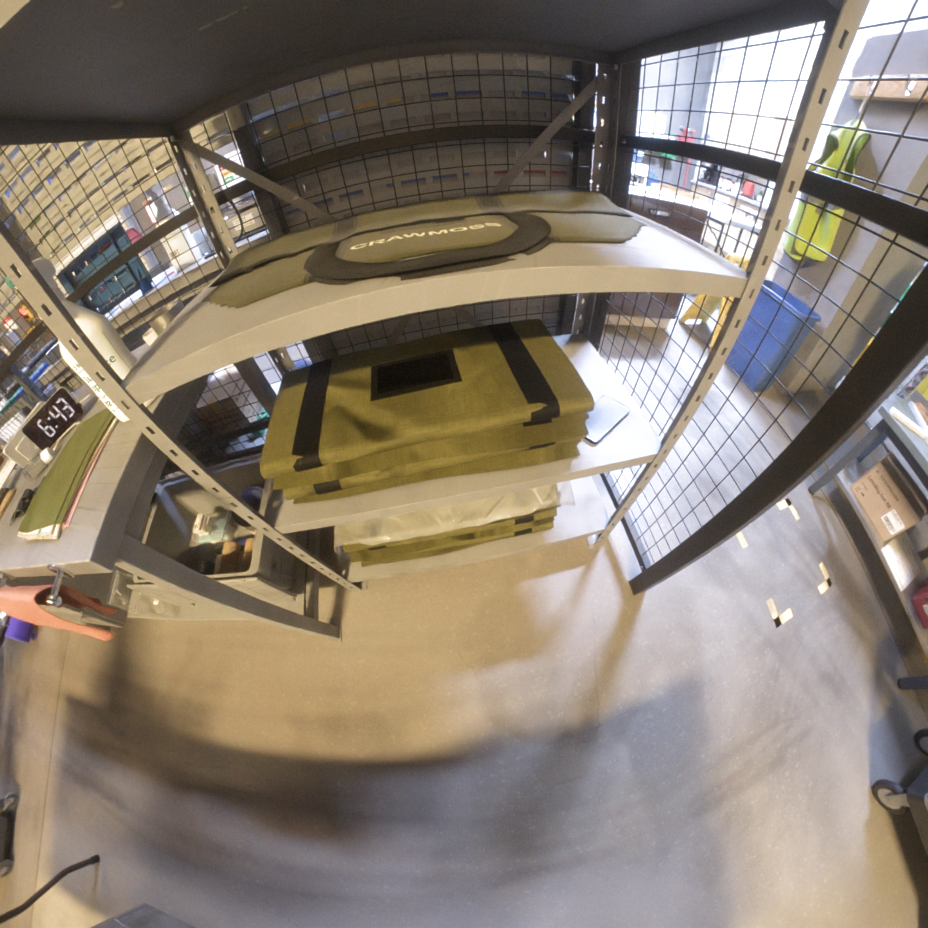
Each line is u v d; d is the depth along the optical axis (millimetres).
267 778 592
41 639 751
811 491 926
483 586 939
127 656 786
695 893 264
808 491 942
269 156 416
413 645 850
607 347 1588
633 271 259
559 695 726
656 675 709
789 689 553
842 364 1104
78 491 265
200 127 298
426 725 710
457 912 346
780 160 1453
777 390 1319
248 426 990
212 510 936
